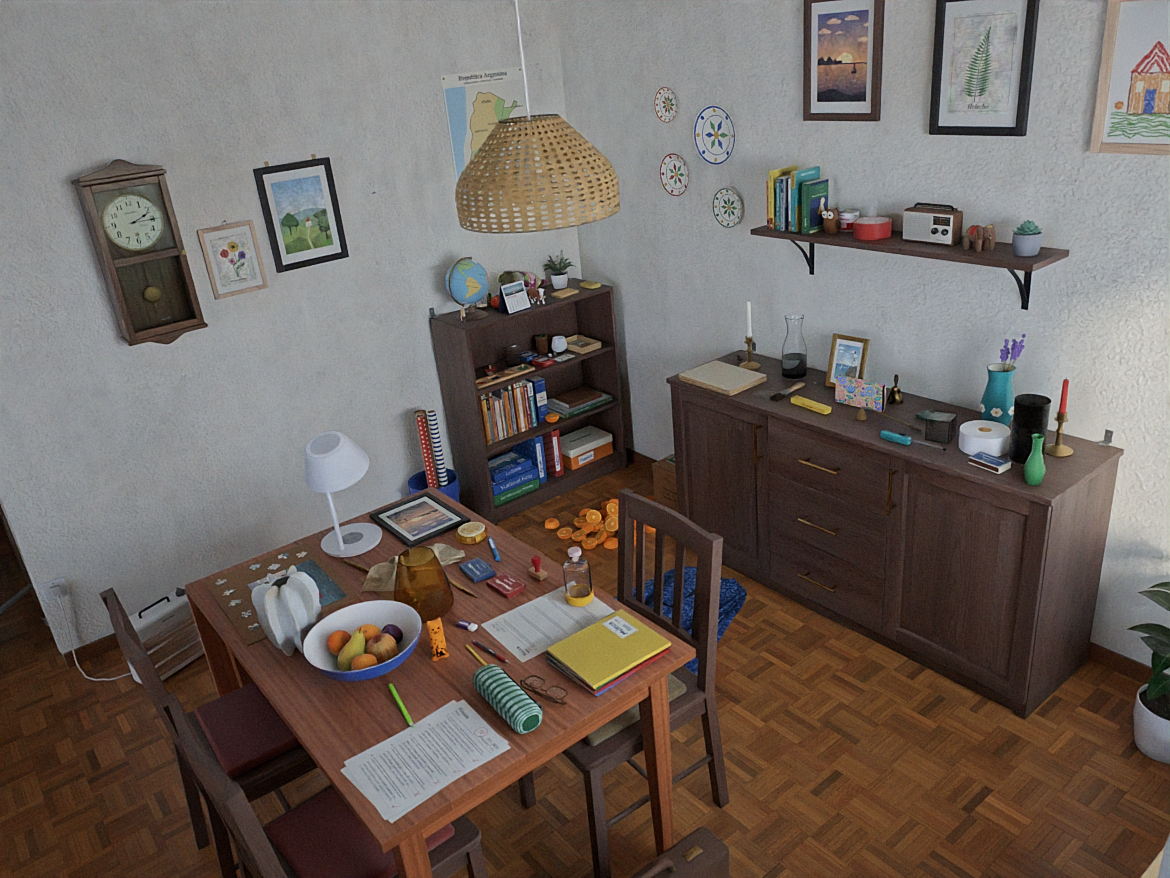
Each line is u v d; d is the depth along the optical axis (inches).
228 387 148.59
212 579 106.83
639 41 153.81
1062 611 113.23
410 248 162.31
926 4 113.25
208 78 134.60
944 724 115.64
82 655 144.91
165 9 128.80
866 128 125.34
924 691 121.51
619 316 182.39
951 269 122.10
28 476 133.68
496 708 79.93
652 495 179.71
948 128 115.22
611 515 167.08
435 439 166.17
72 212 128.28
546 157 89.60
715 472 146.18
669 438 182.32
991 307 119.35
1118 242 104.58
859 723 117.18
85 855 108.88
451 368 166.90
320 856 81.71
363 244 156.58
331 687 86.62
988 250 112.20
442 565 104.91
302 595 89.82
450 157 162.47
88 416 136.60
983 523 109.71
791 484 133.36
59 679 141.81
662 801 94.25
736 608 142.23
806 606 141.18
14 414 130.43
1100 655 122.55
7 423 130.18
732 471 142.84
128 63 127.73
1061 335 113.24
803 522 131.46
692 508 154.13
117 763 123.09
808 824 103.32
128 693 136.96
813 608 140.07
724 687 125.90
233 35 135.16
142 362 139.33
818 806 105.53
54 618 141.22
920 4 113.84
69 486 137.53
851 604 131.57
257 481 155.98
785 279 145.37
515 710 77.80
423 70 155.02
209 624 109.83
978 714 116.70
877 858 98.36
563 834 105.21
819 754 112.92
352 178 152.28
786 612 140.42
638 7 151.50
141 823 112.75
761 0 132.08
